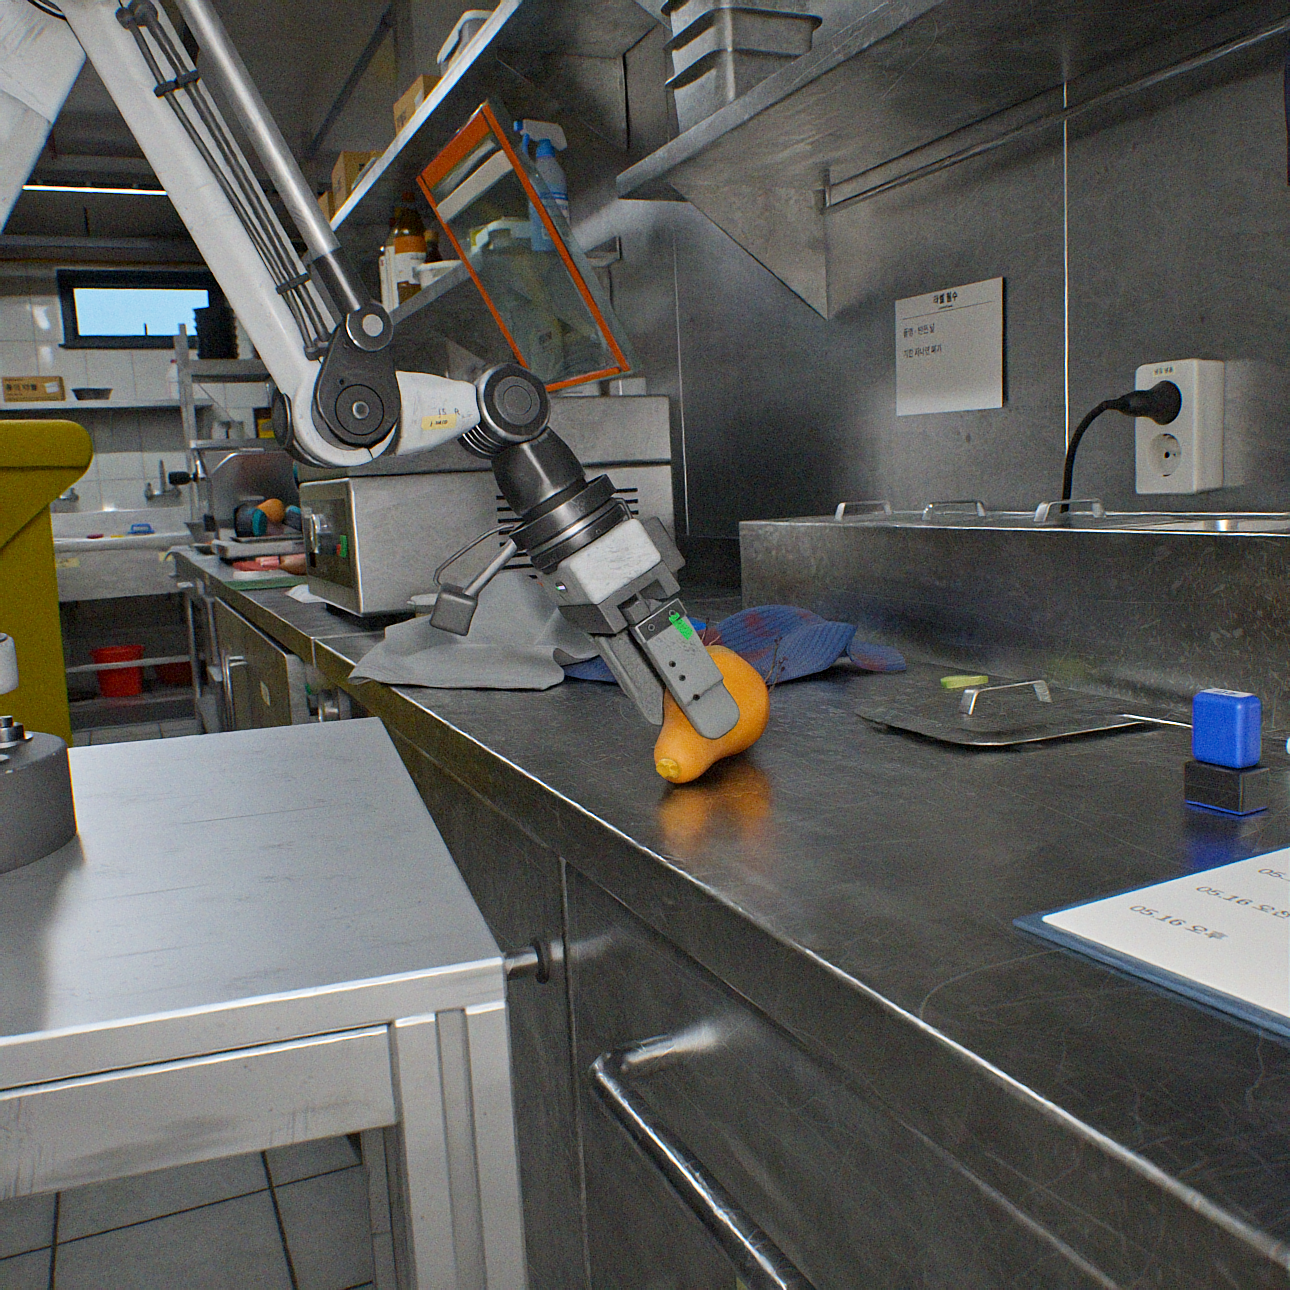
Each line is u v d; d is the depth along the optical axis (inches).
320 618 72.02
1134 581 35.15
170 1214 71.68
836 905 20.11
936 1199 16.30
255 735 33.21
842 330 64.75
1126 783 26.64
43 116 22.70
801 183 63.09
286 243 25.25
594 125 86.65
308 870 20.94
